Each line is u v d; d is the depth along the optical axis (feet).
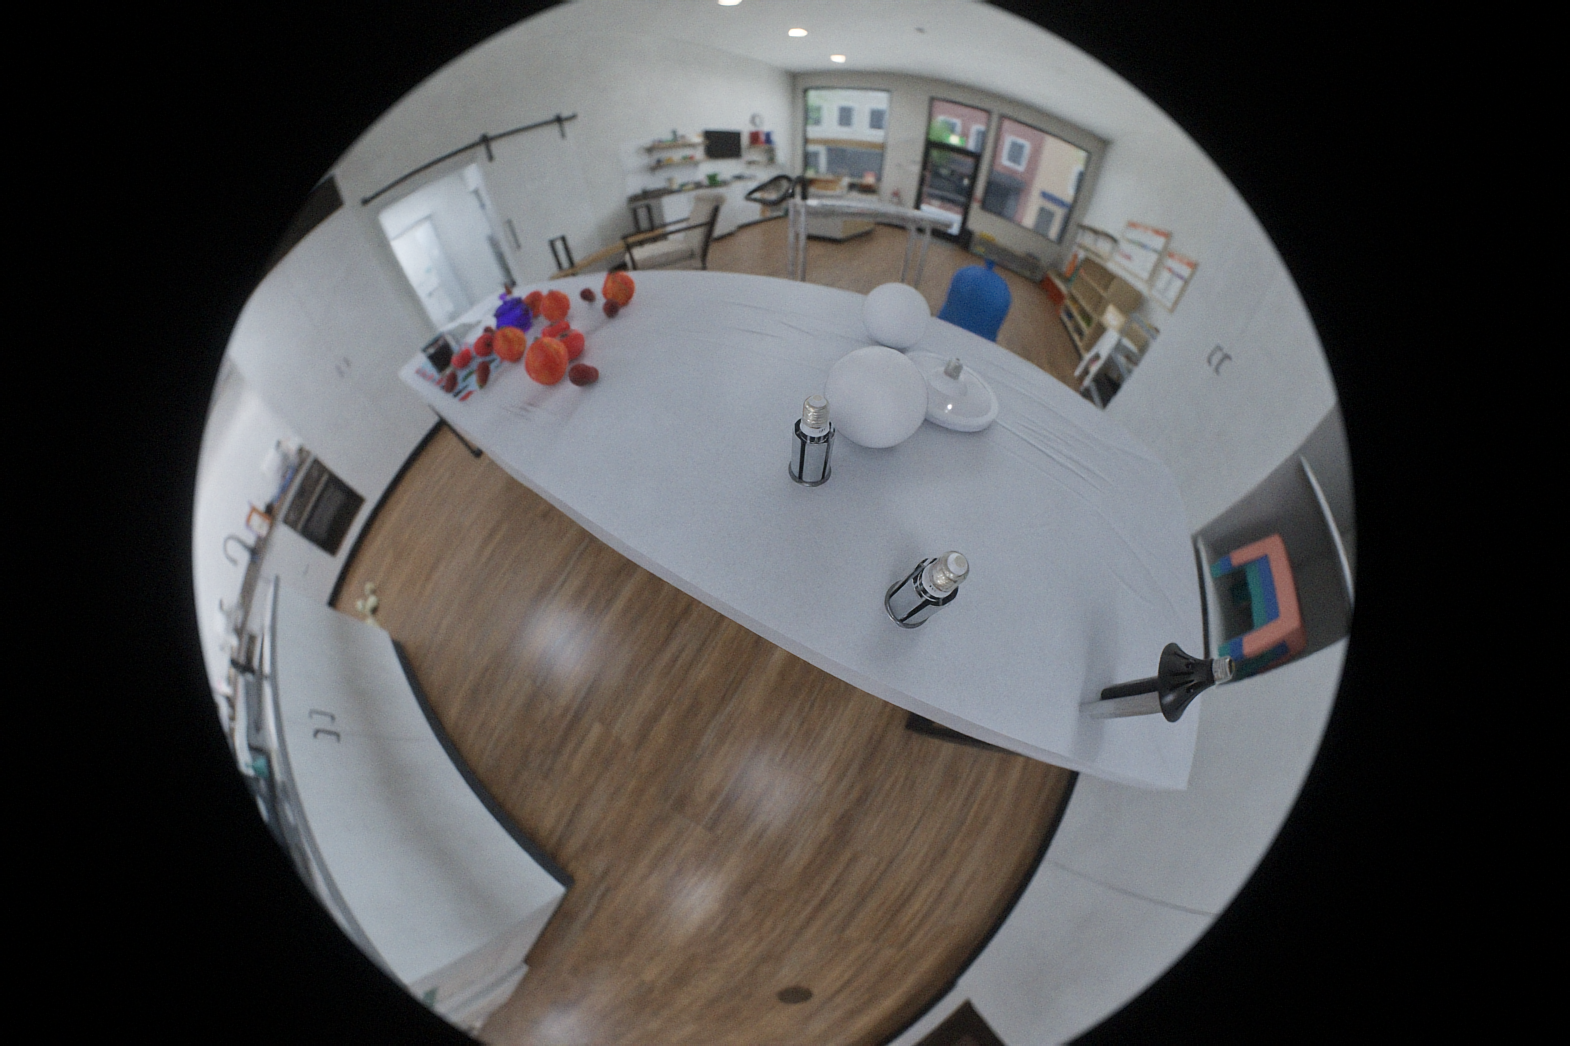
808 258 8.973
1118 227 3.710
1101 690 0.793
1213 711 0.760
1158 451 2.476
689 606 3.554
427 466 4.978
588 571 3.747
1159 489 1.253
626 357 1.691
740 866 2.255
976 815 2.346
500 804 2.285
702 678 3.203
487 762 2.527
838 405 1.073
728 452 1.294
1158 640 0.832
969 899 1.785
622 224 8.105
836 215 2.968
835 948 1.648
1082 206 5.750
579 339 1.627
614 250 7.403
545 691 3.053
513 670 3.133
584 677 3.162
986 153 6.522
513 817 2.236
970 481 1.226
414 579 3.657
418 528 4.161
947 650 0.931
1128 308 4.394
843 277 7.949
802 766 2.783
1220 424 1.177
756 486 1.215
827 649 0.949
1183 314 1.419
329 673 1.127
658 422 1.393
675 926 1.797
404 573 3.706
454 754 2.407
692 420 1.388
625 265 9.670
